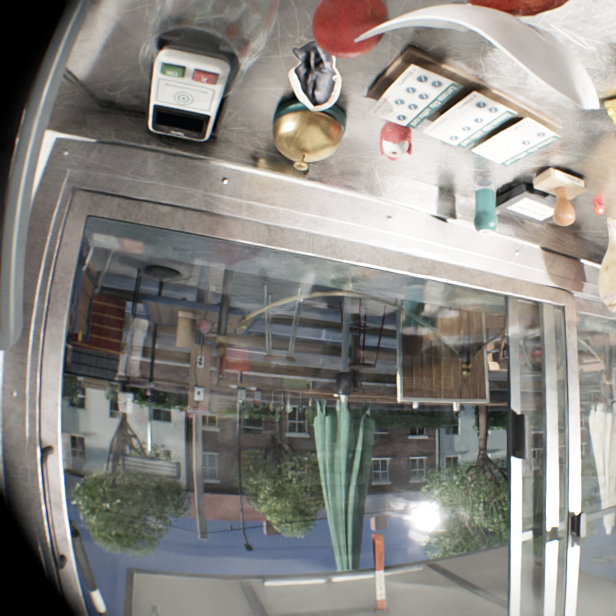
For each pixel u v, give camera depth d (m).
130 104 0.367
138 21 0.259
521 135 0.466
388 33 0.343
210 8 0.275
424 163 0.565
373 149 0.528
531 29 0.251
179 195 0.420
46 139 0.312
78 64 0.276
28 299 0.287
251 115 0.436
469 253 0.652
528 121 0.441
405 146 0.465
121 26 0.256
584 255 0.797
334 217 0.533
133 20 0.256
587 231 0.779
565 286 0.762
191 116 0.364
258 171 0.485
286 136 0.422
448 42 0.358
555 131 0.482
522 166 0.574
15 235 0.125
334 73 0.355
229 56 0.319
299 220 0.507
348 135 0.496
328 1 0.264
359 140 0.507
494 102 0.411
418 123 0.444
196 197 0.433
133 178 0.384
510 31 0.234
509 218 0.700
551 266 0.748
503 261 0.686
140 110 0.383
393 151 0.465
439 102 0.411
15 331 0.134
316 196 0.523
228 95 0.370
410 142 0.469
